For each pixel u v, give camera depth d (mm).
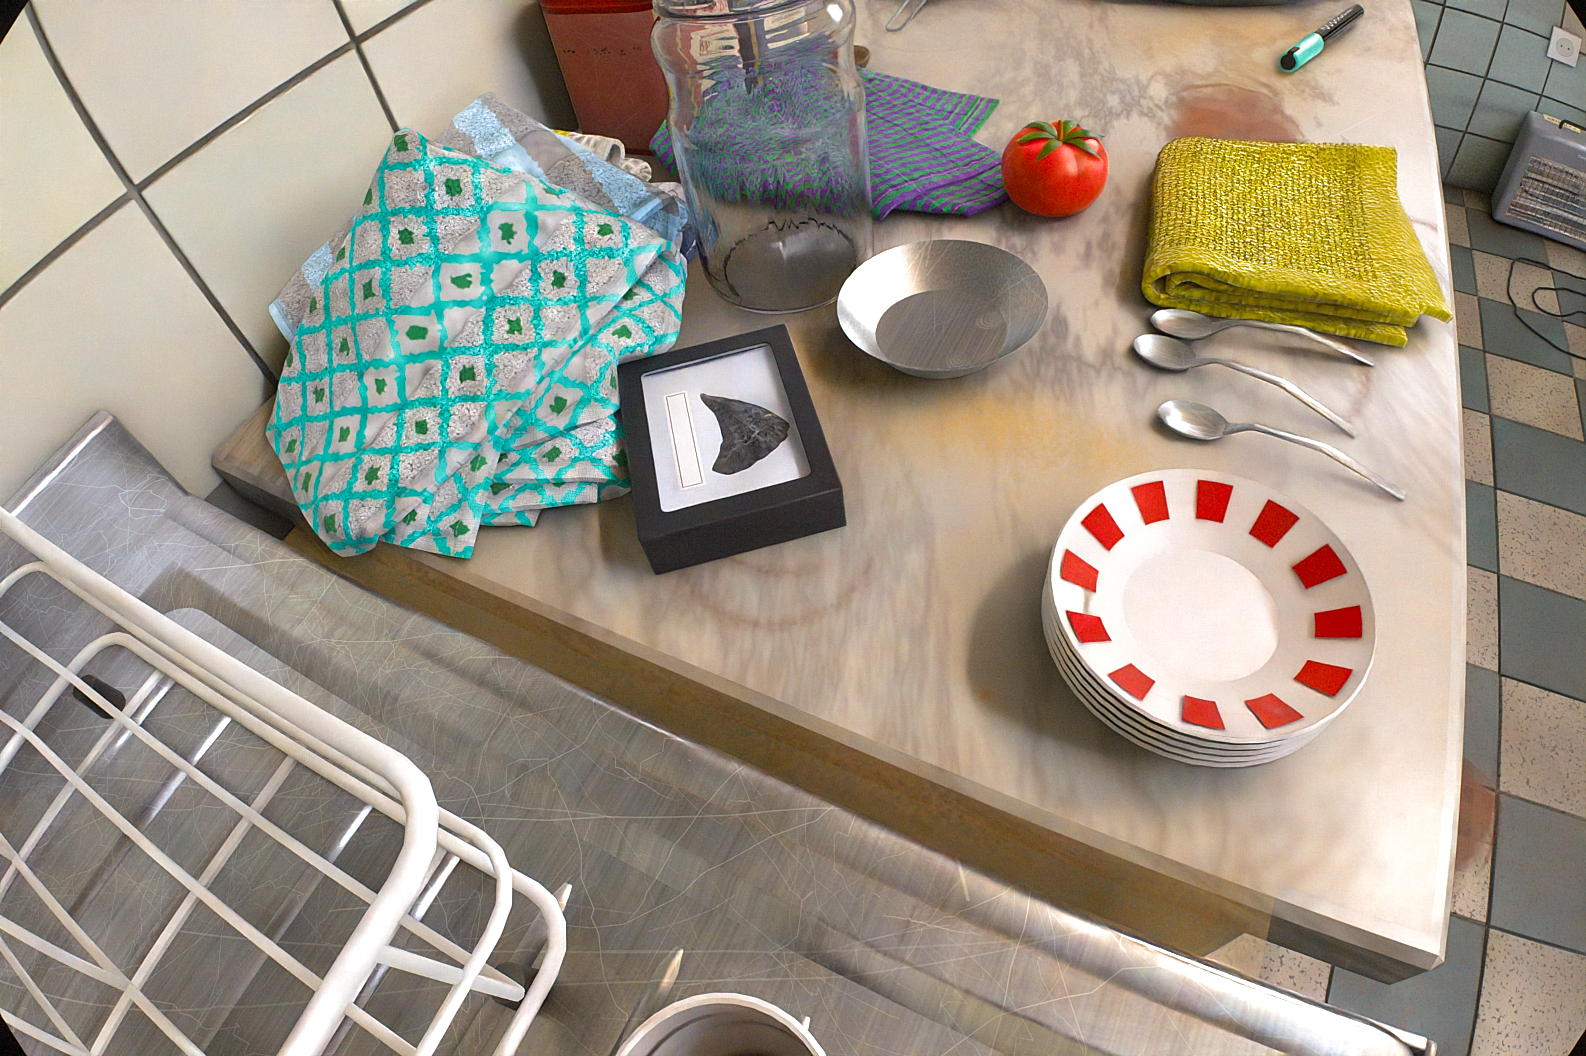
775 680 291
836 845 252
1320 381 346
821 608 307
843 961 236
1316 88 510
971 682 281
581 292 357
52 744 320
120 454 361
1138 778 253
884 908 240
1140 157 474
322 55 404
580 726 289
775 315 421
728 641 303
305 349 367
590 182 404
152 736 287
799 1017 230
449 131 412
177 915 244
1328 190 401
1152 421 344
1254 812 241
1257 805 242
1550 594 1169
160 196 354
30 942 193
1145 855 240
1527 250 1685
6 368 311
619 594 323
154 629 193
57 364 333
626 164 457
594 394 346
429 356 347
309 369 367
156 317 370
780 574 319
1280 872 229
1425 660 261
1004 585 303
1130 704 231
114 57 310
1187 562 273
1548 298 1580
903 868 245
